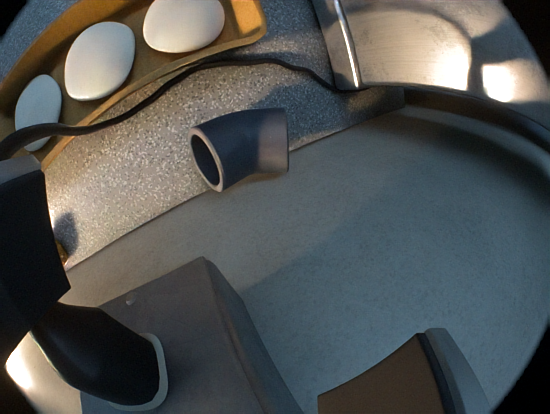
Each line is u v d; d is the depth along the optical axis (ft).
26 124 0.222
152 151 0.572
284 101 0.697
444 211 0.314
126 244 0.611
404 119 0.880
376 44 0.437
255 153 0.513
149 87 0.477
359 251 0.332
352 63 0.574
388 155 0.591
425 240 0.286
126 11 0.287
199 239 0.513
